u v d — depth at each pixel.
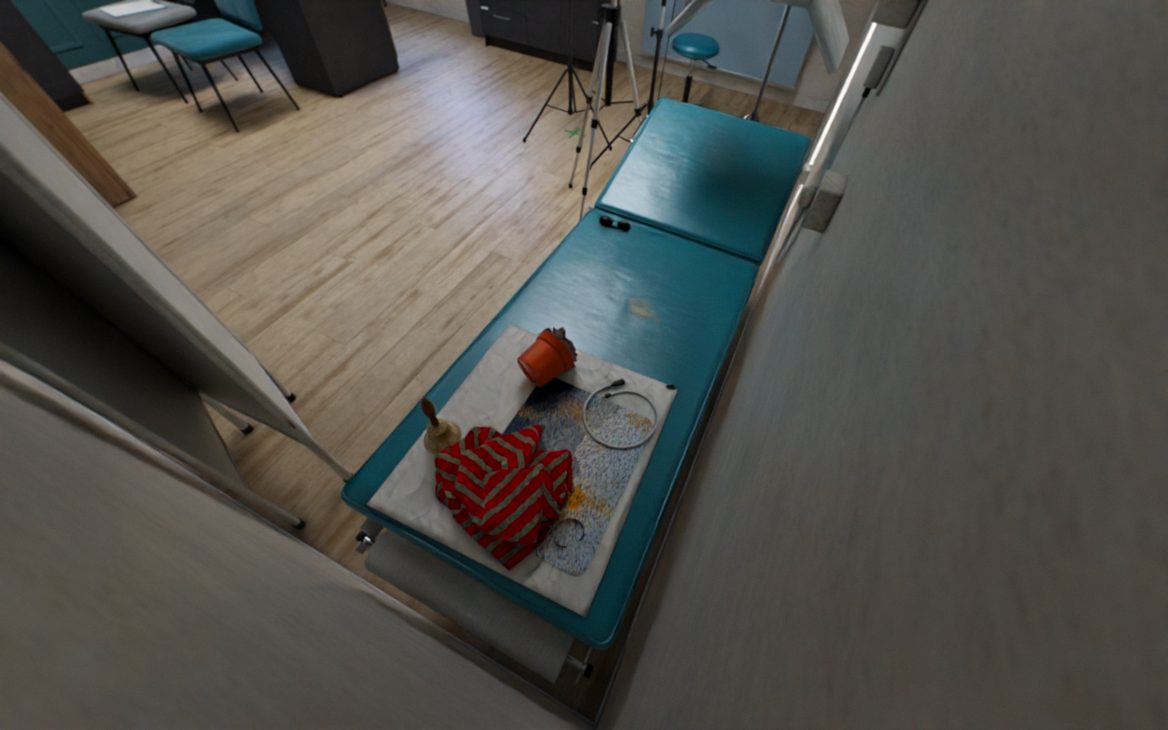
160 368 1.266
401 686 0.321
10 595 0.135
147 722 0.115
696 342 1.210
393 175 2.751
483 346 1.156
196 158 2.727
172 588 0.231
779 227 2.677
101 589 0.178
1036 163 0.194
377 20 3.363
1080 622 0.098
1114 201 0.140
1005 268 0.184
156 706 0.124
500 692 0.656
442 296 2.148
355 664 0.304
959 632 0.130
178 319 0.874
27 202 0.690
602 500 0.920
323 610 0.440
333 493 1.541
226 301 2.041
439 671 0.501
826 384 0.372
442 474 0.895
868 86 0.830
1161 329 0.108
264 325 1.971
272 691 0.180
